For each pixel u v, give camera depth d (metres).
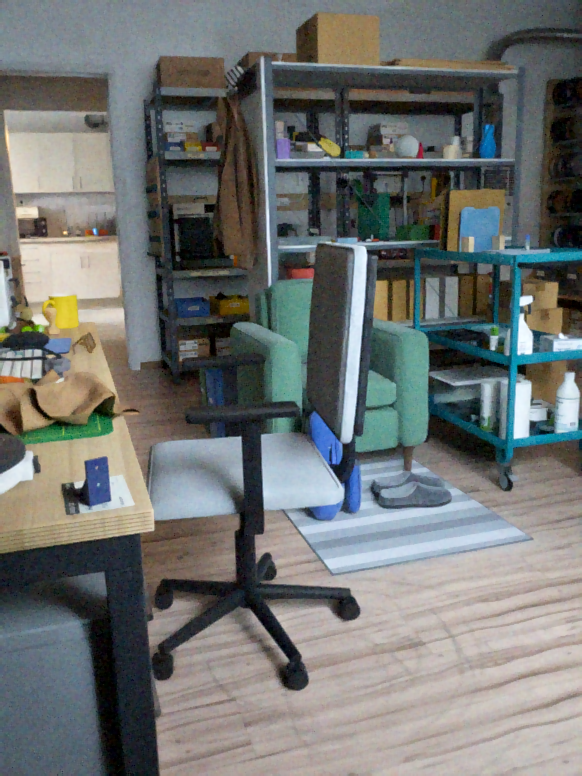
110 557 0.748
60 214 9.177
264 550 2.291
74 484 0.821
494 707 1.530
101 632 0.805
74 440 0.992
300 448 1.817
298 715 1.522
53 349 1.716
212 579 2.113
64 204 9.166
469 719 1.496
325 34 3.145
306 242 3.471
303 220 5.354
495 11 5.455
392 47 5.276
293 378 2.620
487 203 3.087
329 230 5.432
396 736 1.452
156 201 4.567
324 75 3.333
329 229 5.430
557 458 3.079
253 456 1.451
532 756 1.389
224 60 4.943
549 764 1.367
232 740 1.454
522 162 5.798
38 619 0.802
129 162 4.899
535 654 1.711
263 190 3.196
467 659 1.698
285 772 1.365
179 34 4.821
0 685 0.783
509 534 2.344
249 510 1.476
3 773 0.806
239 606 1.961
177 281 5.170
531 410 2.963
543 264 2.434
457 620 1.864
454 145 3.473
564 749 1.405
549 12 5.590
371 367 3.012
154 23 4.760
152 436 3.561
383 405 2.769
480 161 3.449
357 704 1.551
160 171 4.391
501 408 2.732
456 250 3.106
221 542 2.357
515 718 1.495
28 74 4.641
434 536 2.344
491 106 5.108
